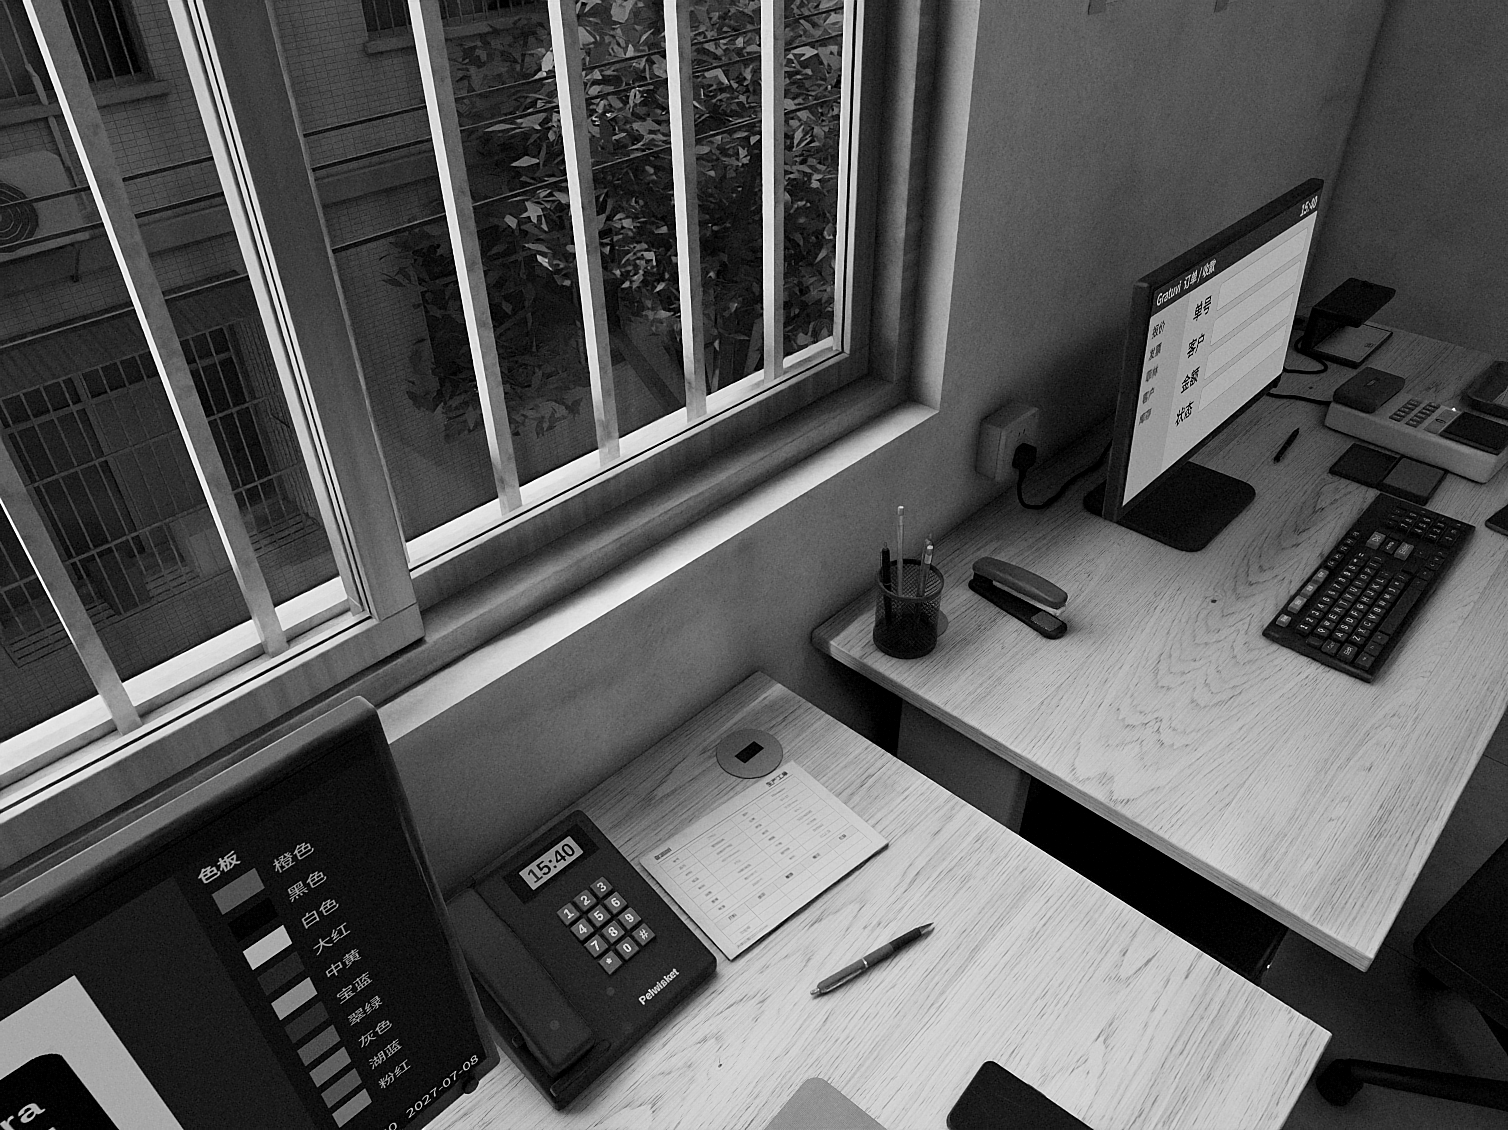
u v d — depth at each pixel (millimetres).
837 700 1507
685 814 1129
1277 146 1885
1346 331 2044
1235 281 1368
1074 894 1038
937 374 1356
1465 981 1252
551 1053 858
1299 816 1108
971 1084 878
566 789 1130
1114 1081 886
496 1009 902
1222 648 1325
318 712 910
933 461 1425
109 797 806
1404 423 1675
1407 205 2145
